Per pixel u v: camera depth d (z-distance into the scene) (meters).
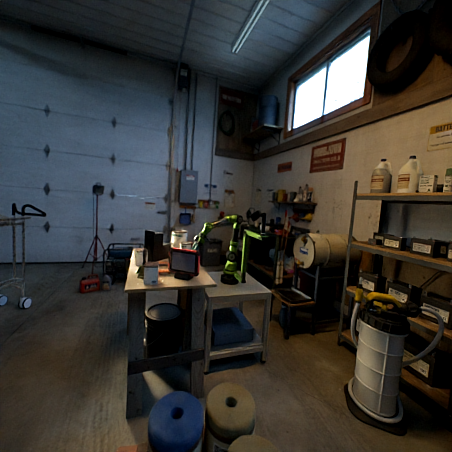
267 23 3.245
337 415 1.455
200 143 4.720
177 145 4.567
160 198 4.496
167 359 1.433
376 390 1.422
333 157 2.953
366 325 1.460
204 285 1.403
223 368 1.788
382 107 2.316
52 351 1.827
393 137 2.236
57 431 1.226
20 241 3.799
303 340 2.253
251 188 5.216
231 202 5.025
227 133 4.787
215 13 3.138
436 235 1.877
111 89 4.031
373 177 2.013
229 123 4.880
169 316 1.761
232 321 1.993
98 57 3.971
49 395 1.436
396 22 2.079
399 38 2.206
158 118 4.341
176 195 4.657
